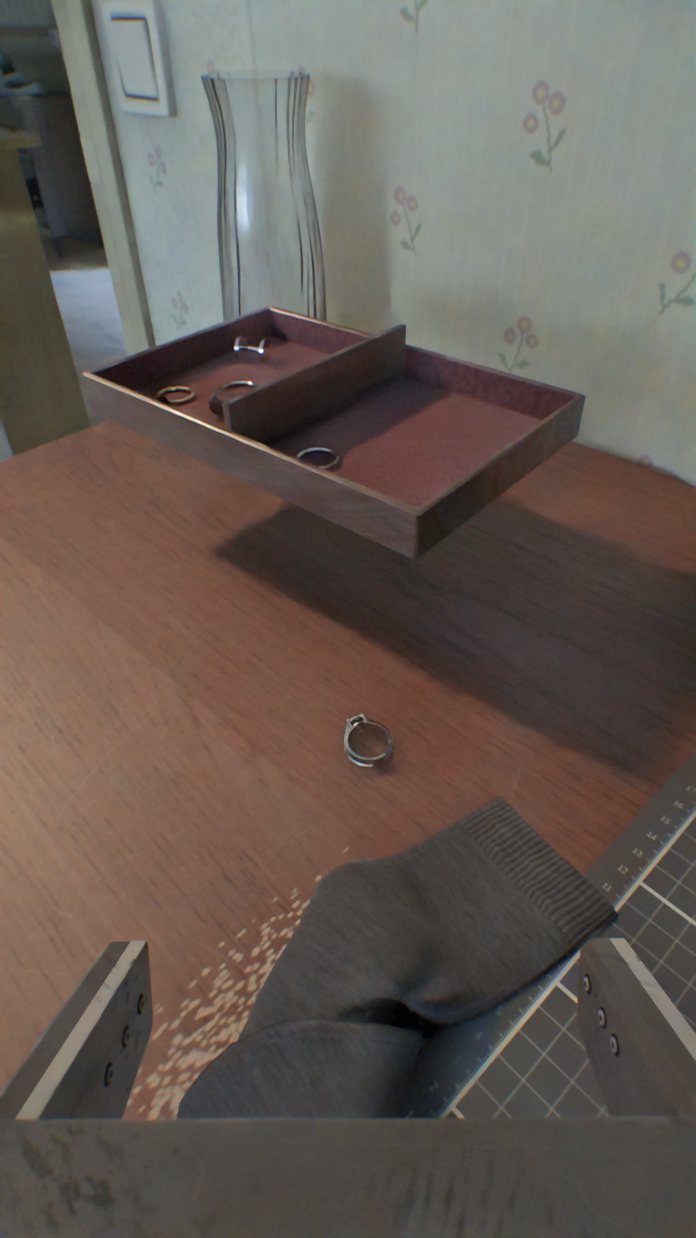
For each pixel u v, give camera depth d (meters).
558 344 0.489
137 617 0.370
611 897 0.250
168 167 0.677
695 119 0.373
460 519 0.304
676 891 0.252
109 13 0.618
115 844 0.271
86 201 4.159
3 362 1.749
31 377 1.815
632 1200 0.072
